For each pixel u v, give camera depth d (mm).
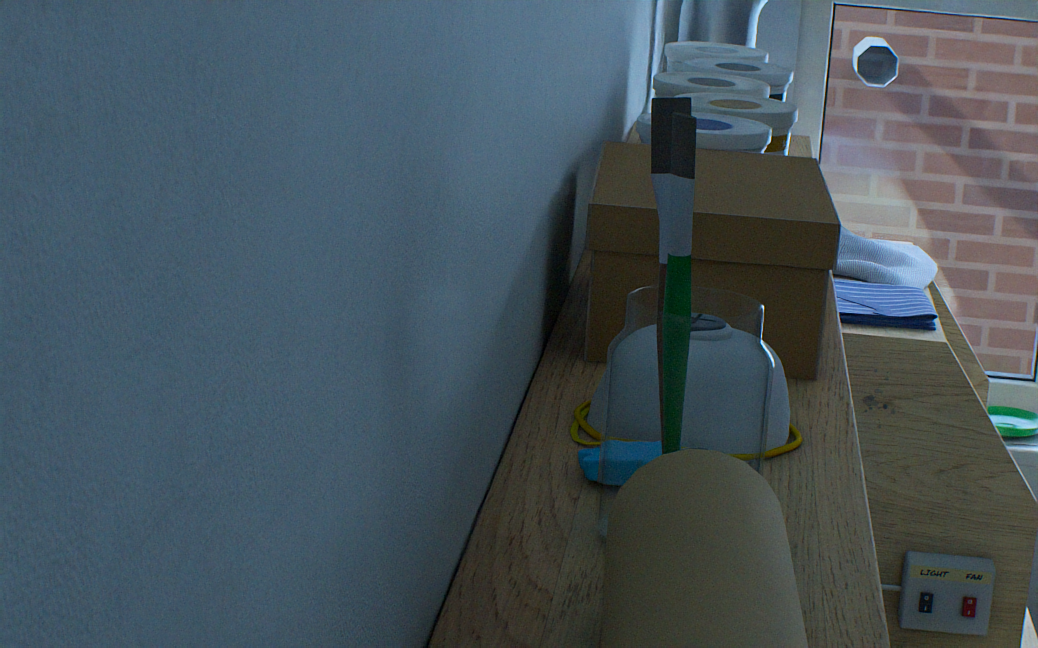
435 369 840
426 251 783
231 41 450
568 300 1490
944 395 2542
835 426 1230
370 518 706
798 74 3305
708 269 1314
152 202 399
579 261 1624
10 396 327
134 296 393
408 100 705
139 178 389
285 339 537
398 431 753
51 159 336
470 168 894
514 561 979
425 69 737
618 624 755
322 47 550
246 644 522
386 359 709
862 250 2904
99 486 380
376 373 691
